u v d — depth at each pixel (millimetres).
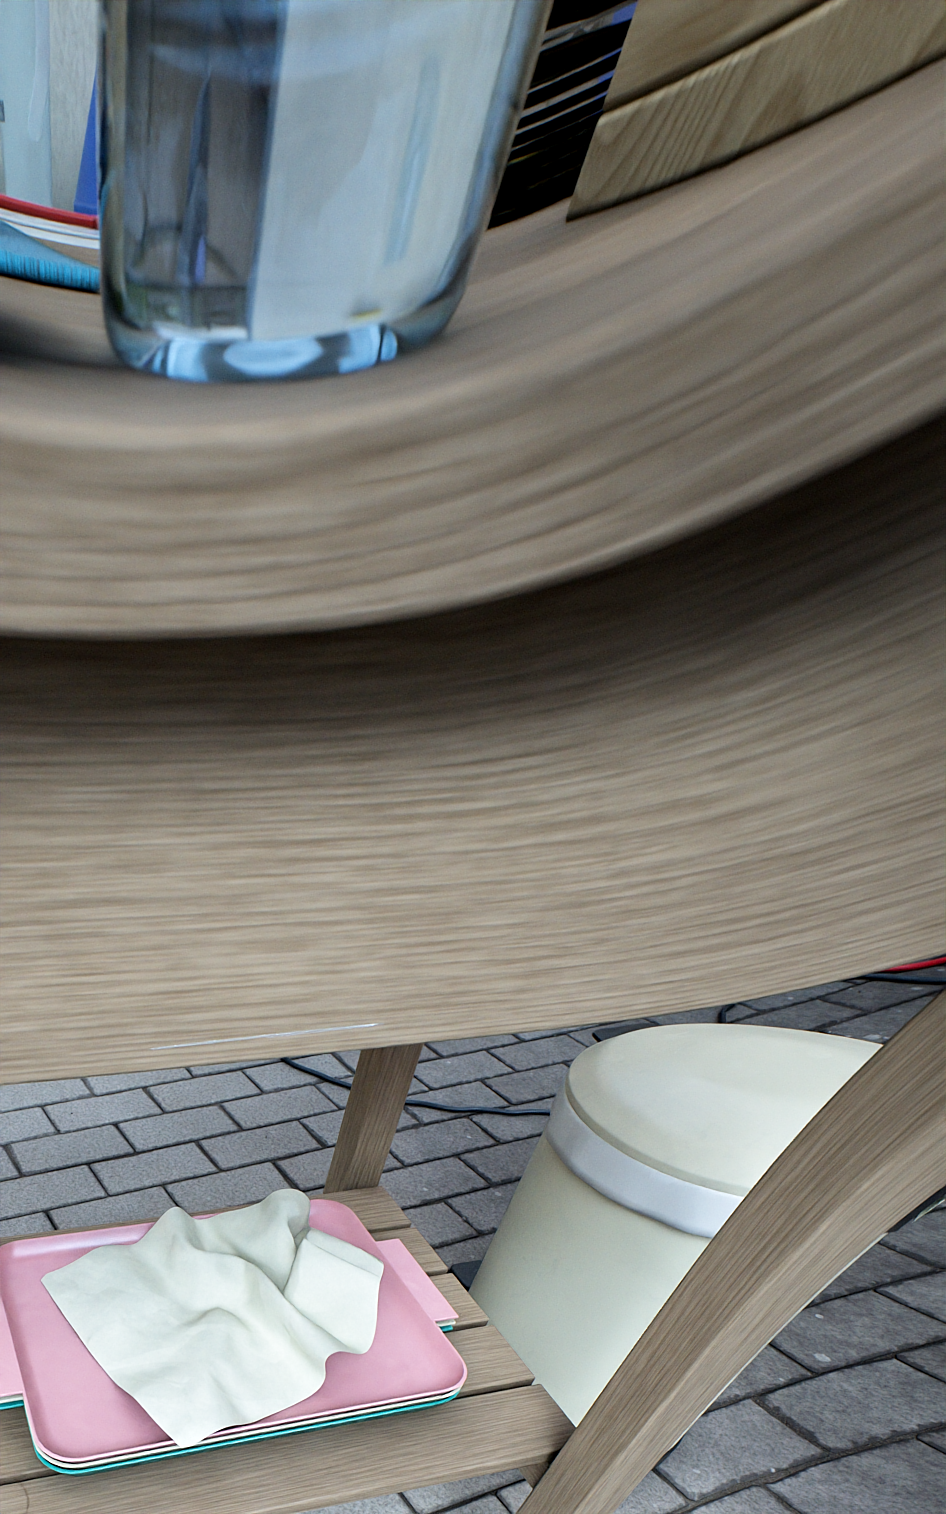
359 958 287
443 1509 929
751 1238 486
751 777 284
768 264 199
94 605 186
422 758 249
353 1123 882
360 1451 671
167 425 179
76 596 185
